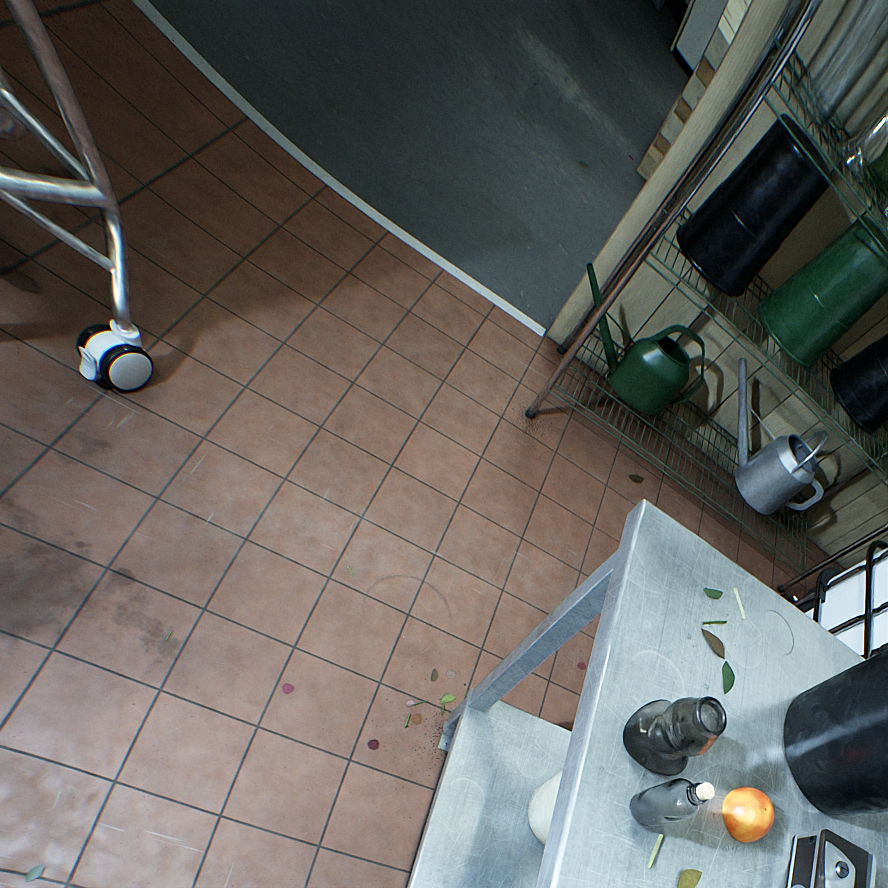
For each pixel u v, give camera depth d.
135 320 1.051
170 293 1.105
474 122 1.891
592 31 2.671
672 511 2.051
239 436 1.155
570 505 1.752
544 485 1.705
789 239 1.493
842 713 0.680
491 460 1.600
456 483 1.509
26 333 0.935
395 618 1.324
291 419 1.242
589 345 1.885
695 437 2.201
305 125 1.421
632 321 1.789
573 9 2.592
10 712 0.816
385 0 1.740
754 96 0.944
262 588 1.139
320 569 1.229
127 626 0.956
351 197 1.466
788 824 0.729
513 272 1.834
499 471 1.610
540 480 1.699
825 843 0.679
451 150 1.778
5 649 0.827
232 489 1.129
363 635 1.266
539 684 1.539
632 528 0.690
